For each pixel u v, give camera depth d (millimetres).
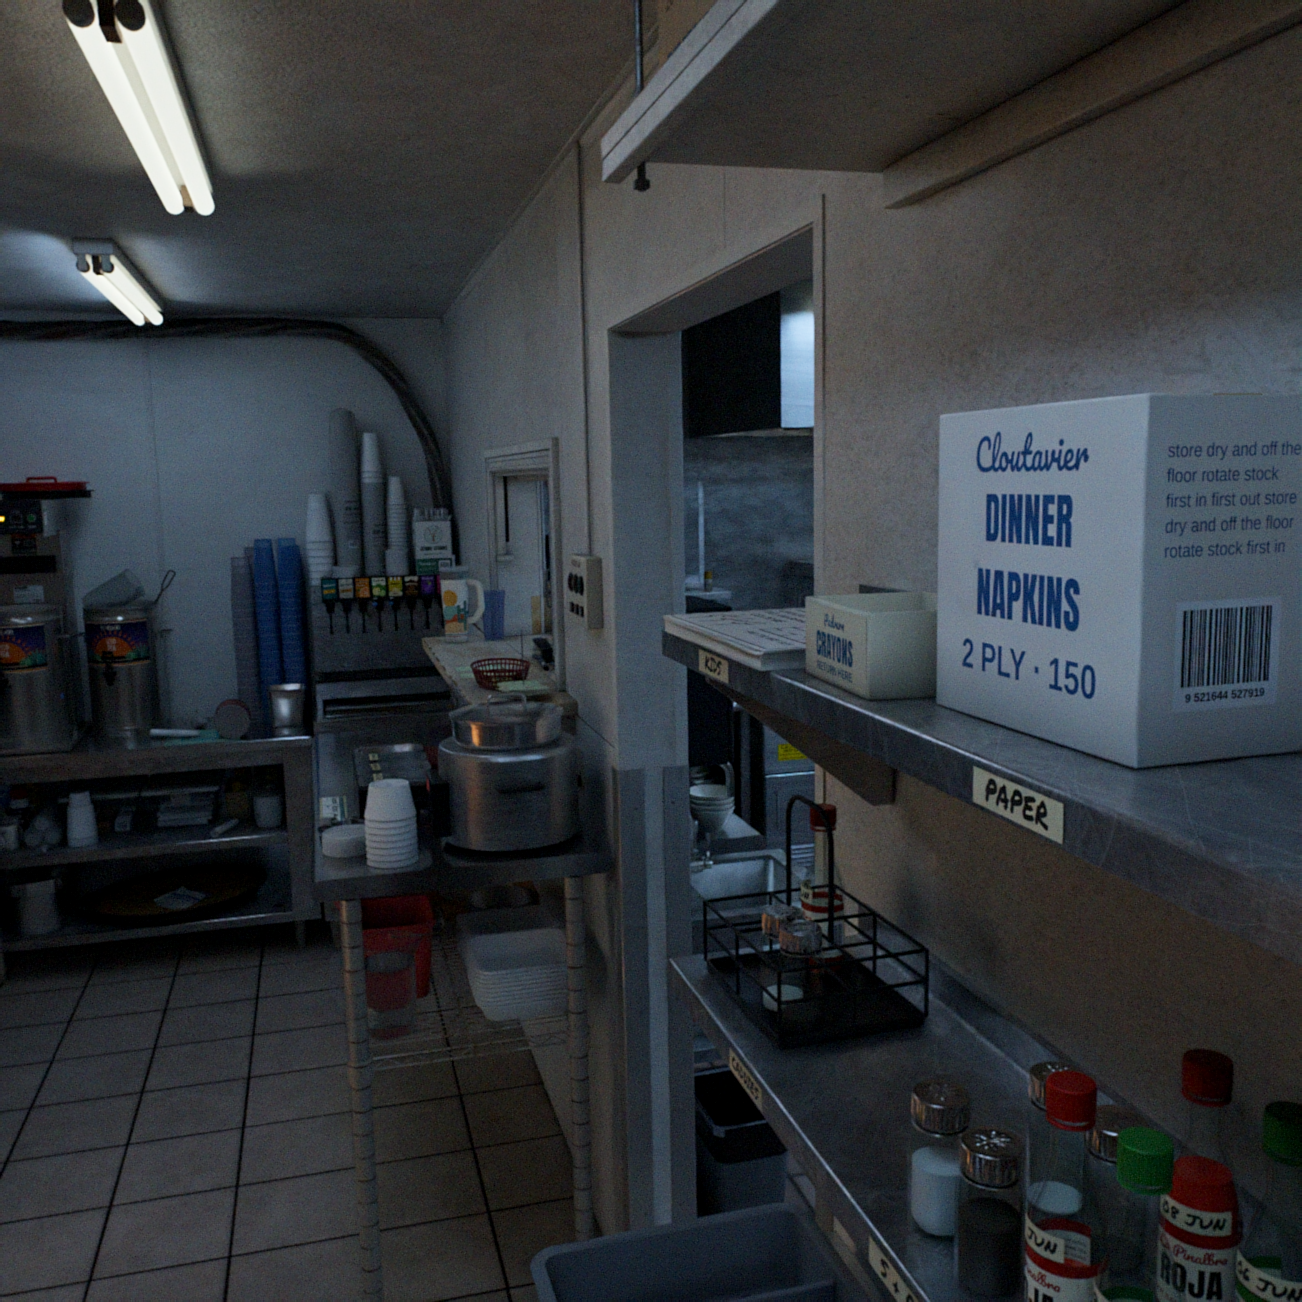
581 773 2916
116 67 1796
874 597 972
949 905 1207
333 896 2459
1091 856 580
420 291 4512
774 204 1542
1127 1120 800
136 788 4871
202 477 5066
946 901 1212
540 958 2856
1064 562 682
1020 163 1015
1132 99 864
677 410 2475
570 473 2852
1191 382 834
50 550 4755
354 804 3023
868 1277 1393
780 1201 2981
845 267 1352
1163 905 894
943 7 788
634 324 2325
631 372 2444
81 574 4994
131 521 5017
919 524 1221
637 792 2559
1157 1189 628
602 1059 2878
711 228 1781
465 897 3381
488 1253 2944
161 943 4990
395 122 2385
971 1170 768
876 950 1254
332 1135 3492
